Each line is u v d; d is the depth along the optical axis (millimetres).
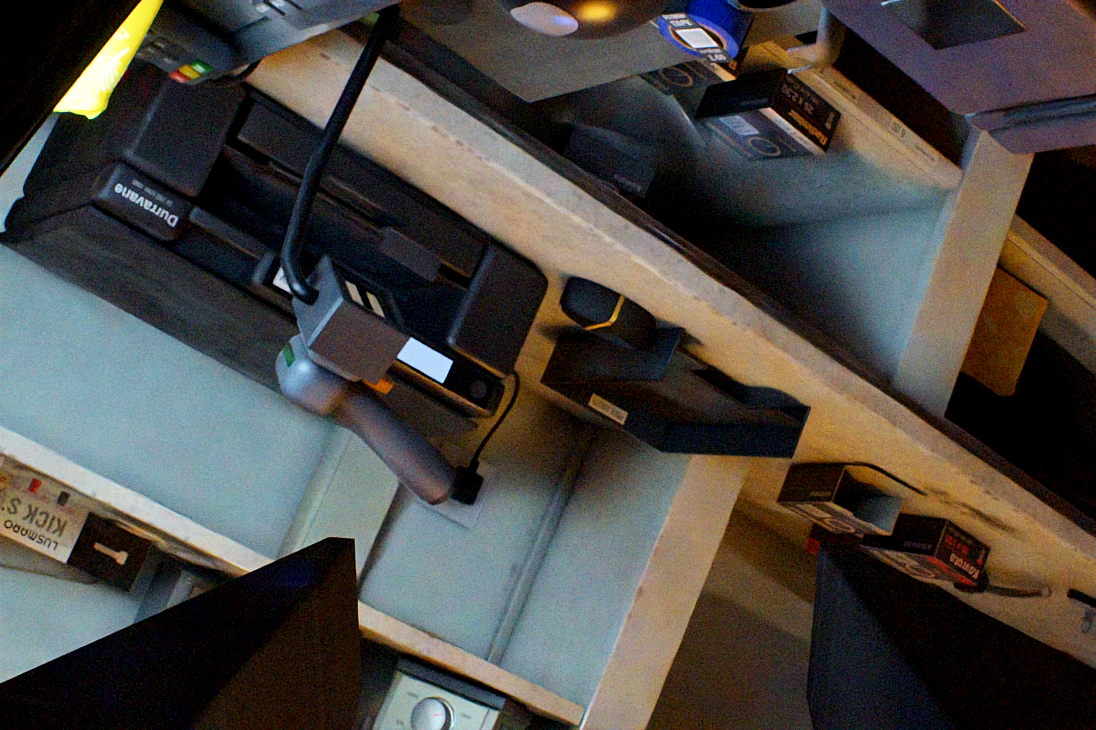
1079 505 2634
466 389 1581
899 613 83
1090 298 1885
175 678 74
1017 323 1904
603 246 1507
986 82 806
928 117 1922
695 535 1933
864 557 93
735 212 2082
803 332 1629
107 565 1790
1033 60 769
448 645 1769
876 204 1890
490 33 1318
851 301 1879
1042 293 1929
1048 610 2125
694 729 2274
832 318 1892
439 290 1620
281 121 1481
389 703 1842
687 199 2106
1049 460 2326
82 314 1834
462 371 1579
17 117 616
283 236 1616
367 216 1528
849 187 1877
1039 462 2321
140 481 1869
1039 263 1855
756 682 2330
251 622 82
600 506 2088
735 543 2309
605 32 623
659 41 1215
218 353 1690
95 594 1842
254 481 1941
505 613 2112
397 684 1847
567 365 1788
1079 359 2069
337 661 94
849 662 88
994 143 1790
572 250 1552
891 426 1670
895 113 1978
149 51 1204
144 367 1872
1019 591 2040
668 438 1898
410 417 1636
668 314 1616
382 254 1582
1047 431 2121
